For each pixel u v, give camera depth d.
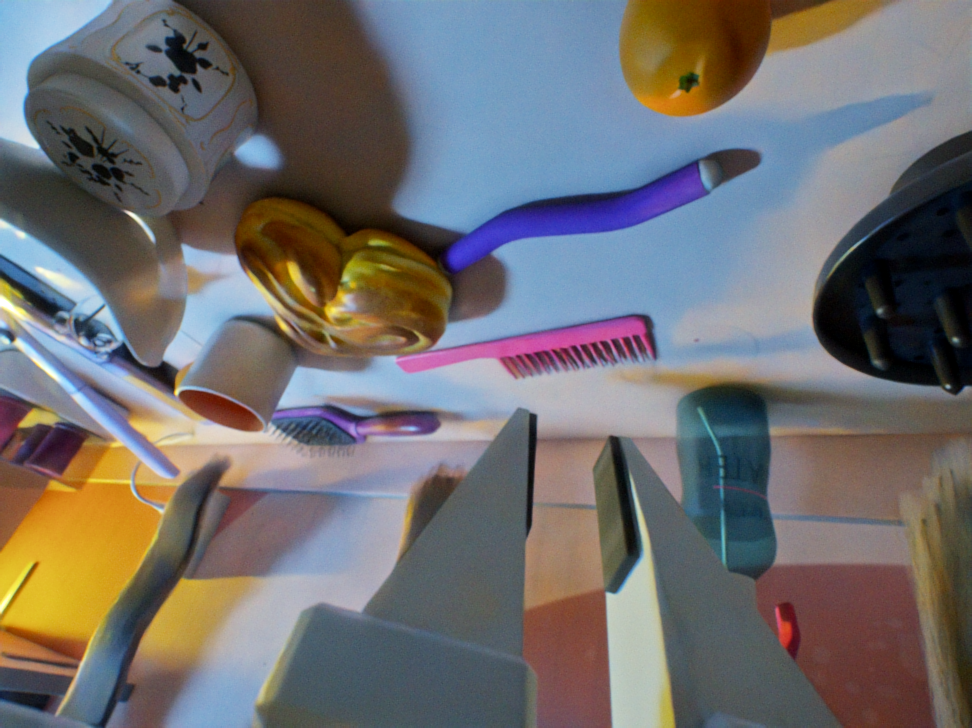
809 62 0.199
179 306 0.327
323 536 0.604
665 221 0.274
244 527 0.675
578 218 0.268
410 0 0.212
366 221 0.323
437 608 0.056
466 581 0.060
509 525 0.071
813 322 0.226
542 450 0.519
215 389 0.412
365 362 0.475
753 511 0.331
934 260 0.199
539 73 0.225
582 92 0.228
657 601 0.068
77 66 0.205
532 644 0.430
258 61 0.249
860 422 0.385
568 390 0.438
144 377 0.588
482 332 0.395
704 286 0.307
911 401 0.352
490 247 0.297
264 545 0.639
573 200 0.276
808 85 0.206
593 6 0.199
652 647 0.066
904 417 0.368
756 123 0.222
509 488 0.079
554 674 0.409
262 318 0.450
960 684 0.203
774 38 0.195
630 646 0.073
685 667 0.058
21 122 0.318
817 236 0.262
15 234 0.425
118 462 0.899
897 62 0.193
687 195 0.241
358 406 0.560
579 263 0.313
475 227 0.308
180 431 0.780
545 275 0.328
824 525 0.385
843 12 0.184
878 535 0.367
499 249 0.318
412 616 0.054
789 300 0.301
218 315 0.462
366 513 0.594
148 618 0.432
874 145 0.219
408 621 0.053
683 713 0.055
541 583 0.456
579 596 0.435
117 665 0.416
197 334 0.502
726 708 0.054
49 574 0.819
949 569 0.228
